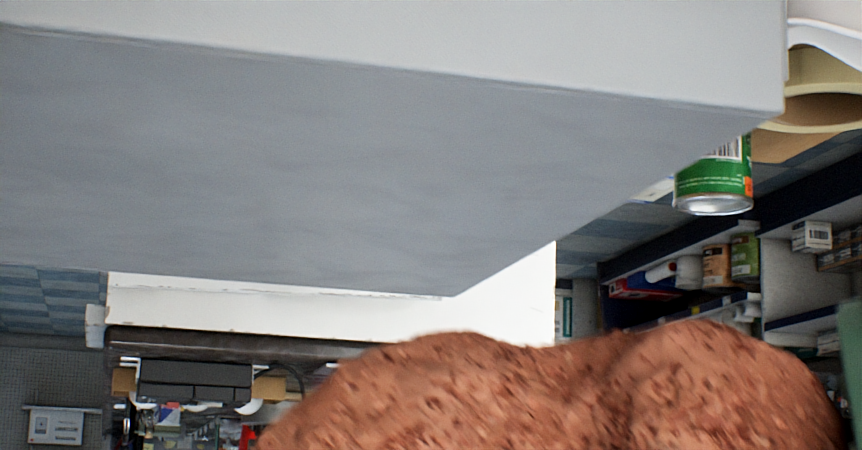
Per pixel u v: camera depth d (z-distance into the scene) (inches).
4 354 347.19
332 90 10.32
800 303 172.34
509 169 12.49
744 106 10.37
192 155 12.41
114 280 76.59
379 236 15.79
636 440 4.76
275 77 10.06
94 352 352.87
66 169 13.12
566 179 12.78
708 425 4.74
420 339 5.81
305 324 80.97
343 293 76.85
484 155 12.03
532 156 12.01
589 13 10.19
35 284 268.28
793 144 41.49
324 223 15.18
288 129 11.44
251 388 90.17
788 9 21.89
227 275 18.90
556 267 228.61
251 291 76.81
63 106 11.00
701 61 10.34
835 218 160.34
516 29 10.01
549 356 5.60
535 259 85.45
